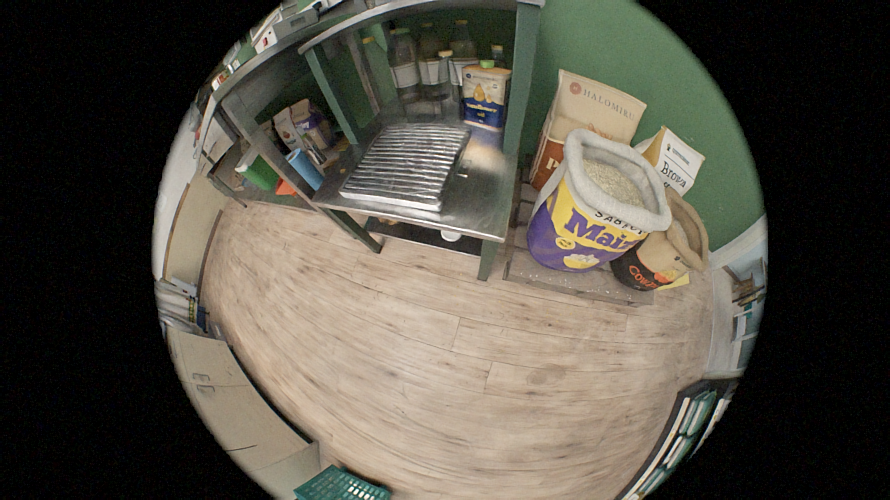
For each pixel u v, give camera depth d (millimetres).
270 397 516
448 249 620
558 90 373
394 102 562
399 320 702
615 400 495
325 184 426
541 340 646
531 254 611
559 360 610
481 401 577
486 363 631
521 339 654
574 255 459
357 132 453
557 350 626
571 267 518
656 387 454
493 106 383
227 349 495
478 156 416
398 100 566
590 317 657
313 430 482
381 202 385
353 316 711
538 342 644
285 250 848
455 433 527
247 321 690
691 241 323
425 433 528
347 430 512
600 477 271
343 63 437
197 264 748
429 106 523
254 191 772
